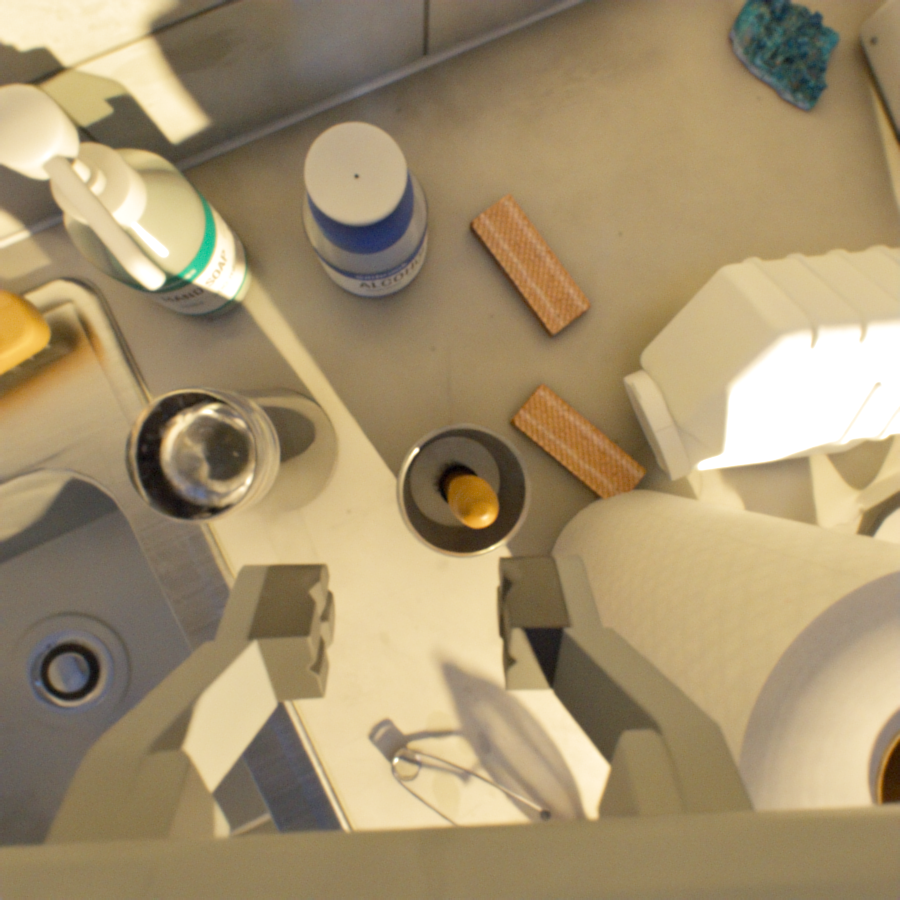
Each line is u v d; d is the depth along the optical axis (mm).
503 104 379
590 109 383
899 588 156
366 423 376
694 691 182
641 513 310
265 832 602
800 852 58
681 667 193
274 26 294
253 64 313
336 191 271
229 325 370
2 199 327
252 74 319
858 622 156
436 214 377
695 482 390
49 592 606
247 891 55
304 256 373
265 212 371
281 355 372
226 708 86
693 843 59
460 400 380
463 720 382
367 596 378
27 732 607
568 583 97
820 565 175
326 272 374
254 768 372
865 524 356
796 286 294
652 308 387
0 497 382
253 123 360
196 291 315
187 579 368
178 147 350
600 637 88
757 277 301
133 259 204
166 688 81
